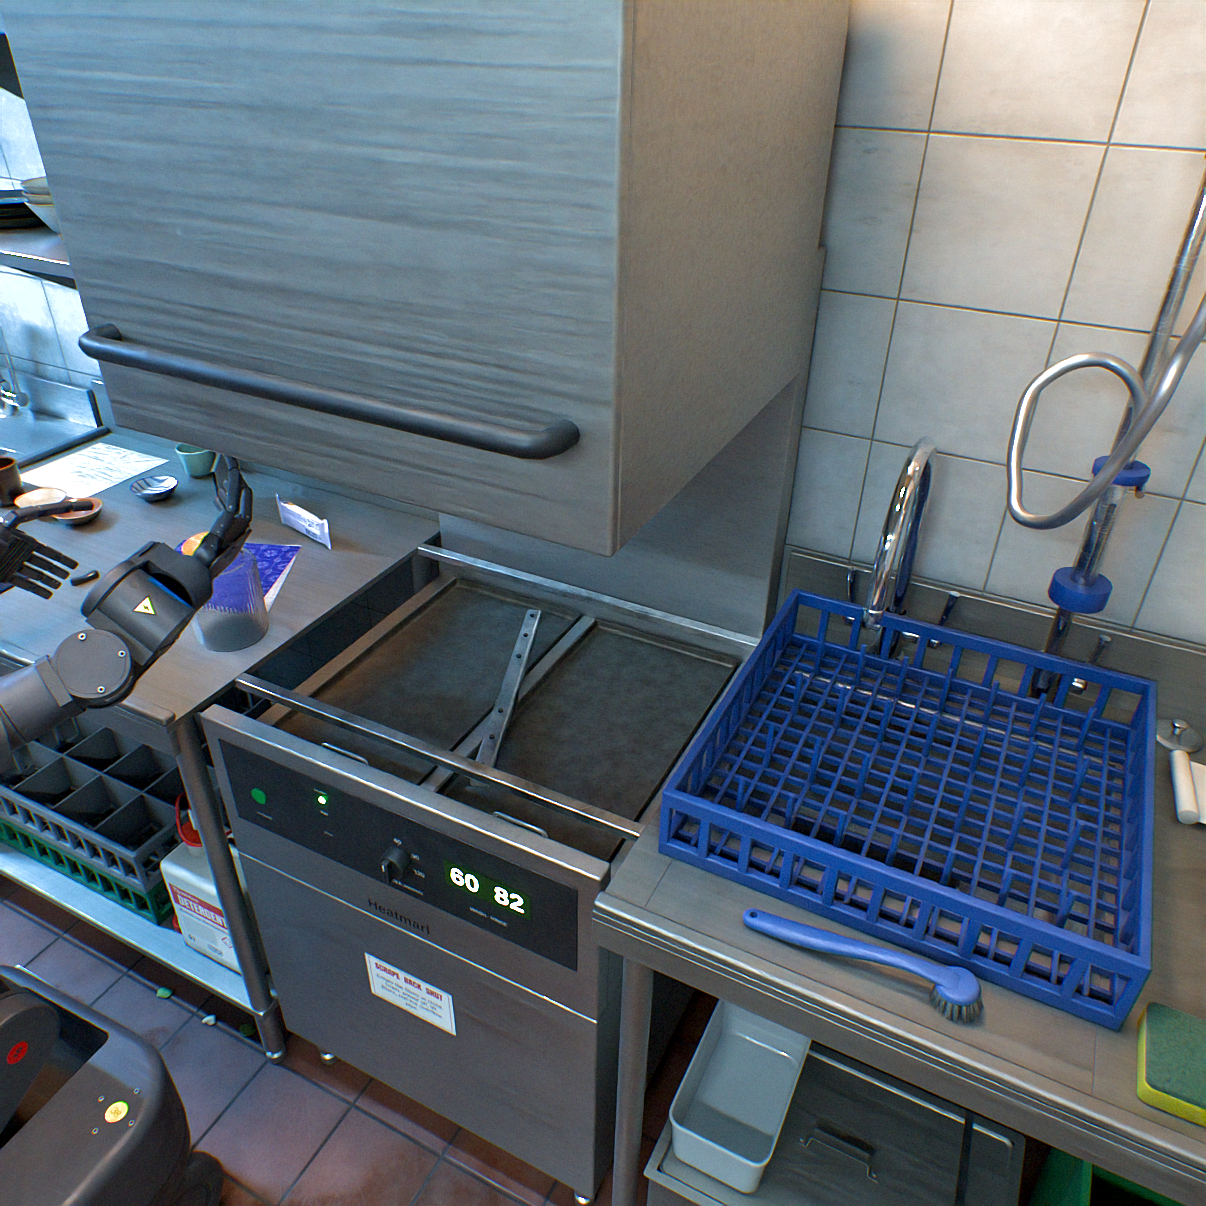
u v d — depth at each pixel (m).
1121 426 1.153
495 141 0.710
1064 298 1.167
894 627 1.383
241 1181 1.635
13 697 0.999
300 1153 1.676
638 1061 1.222
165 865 1.701
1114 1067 0.904
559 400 0.795
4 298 2.130
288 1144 1.688
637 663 1.594
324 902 1.427
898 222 1.211
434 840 1.205
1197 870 1.111
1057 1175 1.320
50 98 0.894
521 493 0.862
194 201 0.874
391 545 1.733
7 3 0.862
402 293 0.816
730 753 1.271
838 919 1.036
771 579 1.482
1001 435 1.279
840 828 1.072
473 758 1.384
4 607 1.541
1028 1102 0.880
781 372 1.202
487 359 0.808
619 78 0.647
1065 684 1.306
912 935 0.998
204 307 0.934
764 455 1.381
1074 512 0.984
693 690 1.534
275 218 0.840
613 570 1.615
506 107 0.693
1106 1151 0.865
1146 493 1.231
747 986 0.988
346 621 2.125
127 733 1.356
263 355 0.928
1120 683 1.267
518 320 0.776
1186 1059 0.877
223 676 1.396
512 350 0.792
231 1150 1.678
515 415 0.823
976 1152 1.376
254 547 1.715
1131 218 1.096
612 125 0.664
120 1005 1.914
